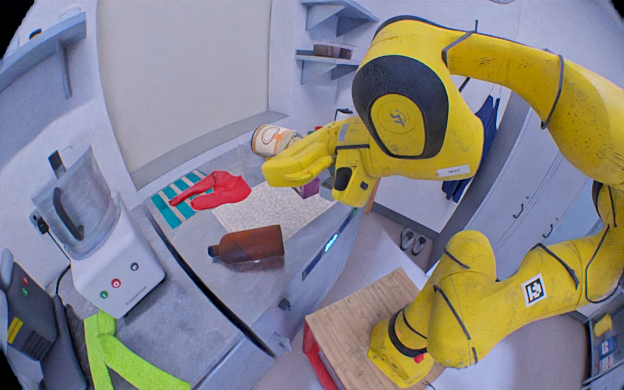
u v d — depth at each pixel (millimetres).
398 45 127
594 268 81
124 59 406
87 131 315
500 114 954
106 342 211
